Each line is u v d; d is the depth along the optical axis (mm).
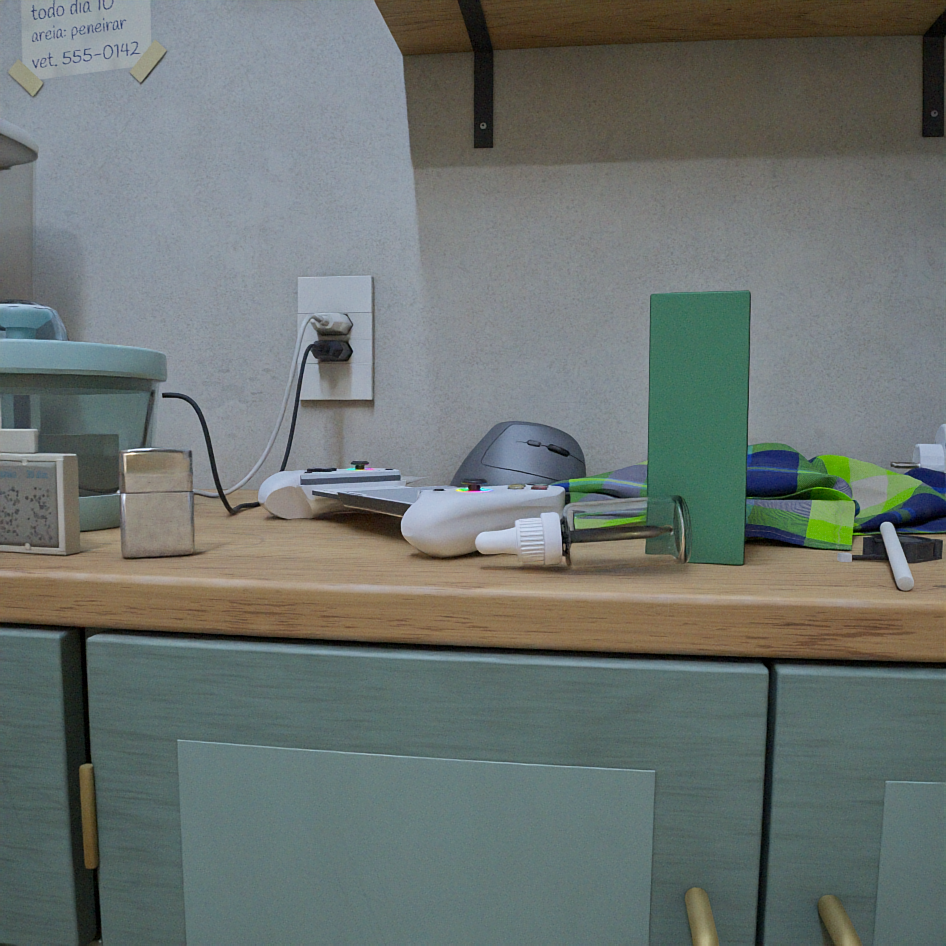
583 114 753
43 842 380
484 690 344
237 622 362
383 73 776
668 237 750
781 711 327
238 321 813
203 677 361
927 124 709
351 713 353
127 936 377
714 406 399
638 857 339
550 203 763
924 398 728
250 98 796
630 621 337
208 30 797
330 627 356
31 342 469
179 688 363
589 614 340
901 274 724
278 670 356
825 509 497
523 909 348
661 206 749
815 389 741
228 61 797
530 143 762
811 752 327
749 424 752
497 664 342
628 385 765
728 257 744
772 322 743
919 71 709
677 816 336
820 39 719
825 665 332
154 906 373
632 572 384
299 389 704
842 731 324
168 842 370
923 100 708
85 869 390
